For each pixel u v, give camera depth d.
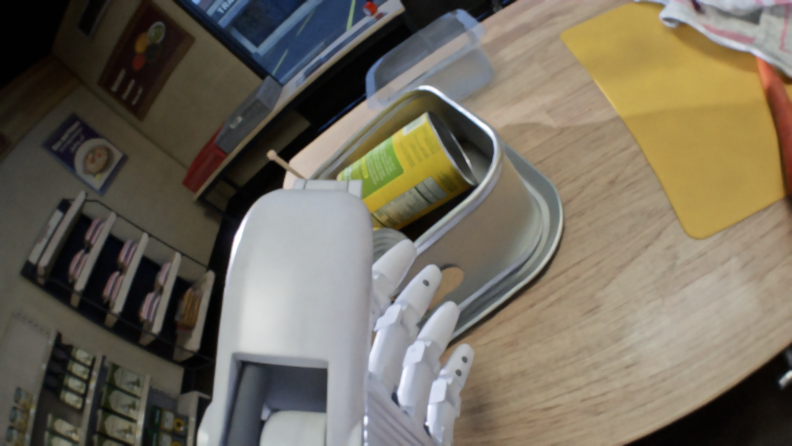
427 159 0.274
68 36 1.826
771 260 0.123
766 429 0.359
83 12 1.715
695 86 0.214
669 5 0.244
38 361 1.126
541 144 0.304
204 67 2.474
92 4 1.723
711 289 0.148
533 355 0.209
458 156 0.303
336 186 0.070
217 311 2.495
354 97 2.905
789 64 0.133
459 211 0.200
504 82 0.391
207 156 2.564
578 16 0.372
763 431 0.363
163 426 1.480
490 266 0.243
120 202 2.312
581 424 0.162
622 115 0.257
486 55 0.452
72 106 2.056
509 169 0.221
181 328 2.157
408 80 0.557
